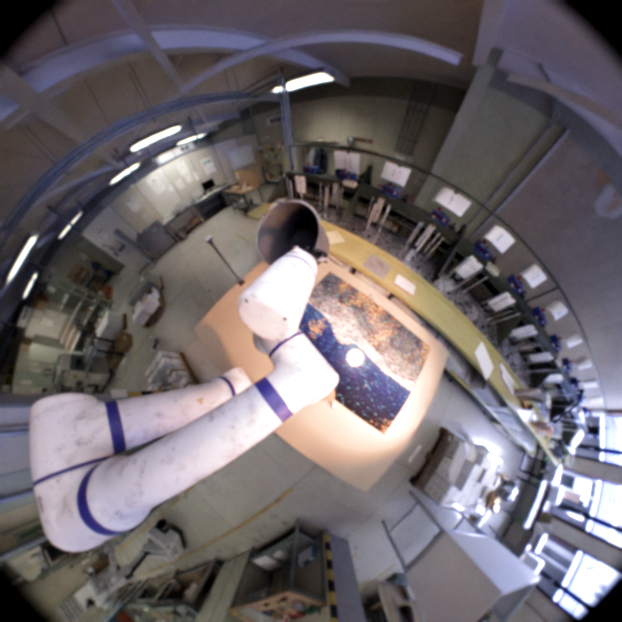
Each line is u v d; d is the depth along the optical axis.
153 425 0.154
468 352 0.808
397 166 0.764
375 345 0.846
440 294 0.999
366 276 1.277
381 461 0.535
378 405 0.694
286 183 1.574
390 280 1.106
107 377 1.126
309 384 0.224
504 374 0.640
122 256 1.793
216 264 2.284
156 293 1.870
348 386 0.754
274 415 0.177
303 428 0.659
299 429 0.656
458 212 0.689
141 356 1.542
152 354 1.573
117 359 1.363
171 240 2.724
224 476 0.939
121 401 0.122
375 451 0.571
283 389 0.203
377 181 2.244
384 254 1.198
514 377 0.587
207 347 0.853
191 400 0.290
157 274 2.376
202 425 0.132
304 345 0.267
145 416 0.147
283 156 2.610
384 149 1.525
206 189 2.688
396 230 1.508
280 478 0.994
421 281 1.086
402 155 1.381
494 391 0.781
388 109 0.805
